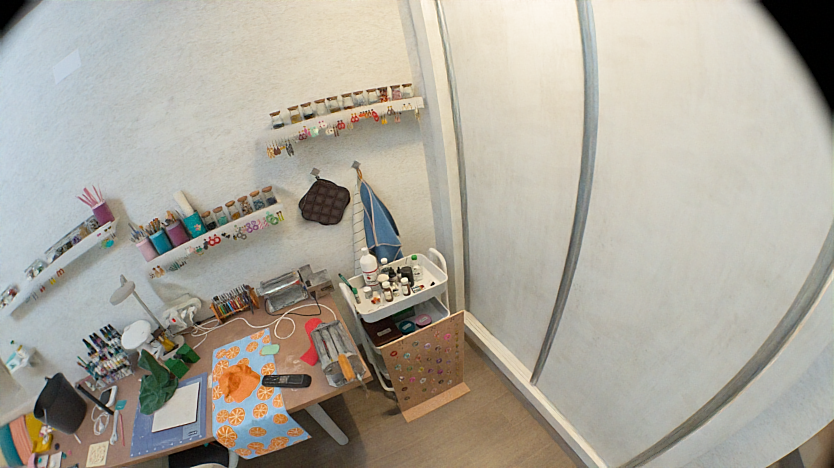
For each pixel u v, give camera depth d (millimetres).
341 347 910
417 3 738
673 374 561
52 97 419
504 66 710
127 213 905
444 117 1076
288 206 1247
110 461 699
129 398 973
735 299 346
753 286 293
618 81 407
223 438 826
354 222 1377
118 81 580
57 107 463
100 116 619
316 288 1236
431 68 932
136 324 1055
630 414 756
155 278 1122
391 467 1320
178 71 695
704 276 418
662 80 310
